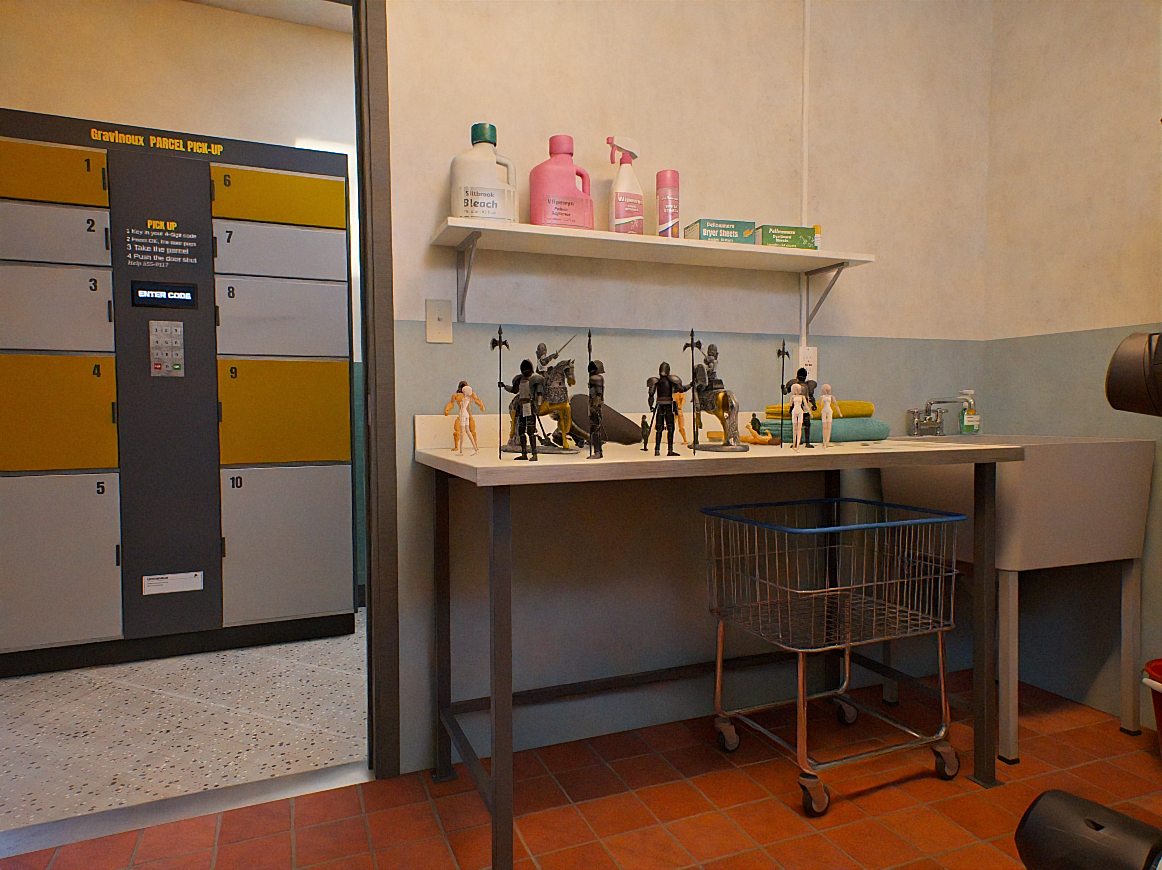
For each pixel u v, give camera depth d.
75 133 2.746
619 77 2.139
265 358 3.002
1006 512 1.980
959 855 1.612
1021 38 2.574
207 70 3.320
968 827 1.717
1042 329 2.512
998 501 1.994
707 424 2.262
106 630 2.810
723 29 2.263
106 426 2.787
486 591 2.037
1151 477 2.220
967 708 1.950
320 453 3.073
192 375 2.890
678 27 2.205
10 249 2.668
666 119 2.200
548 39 2.055
